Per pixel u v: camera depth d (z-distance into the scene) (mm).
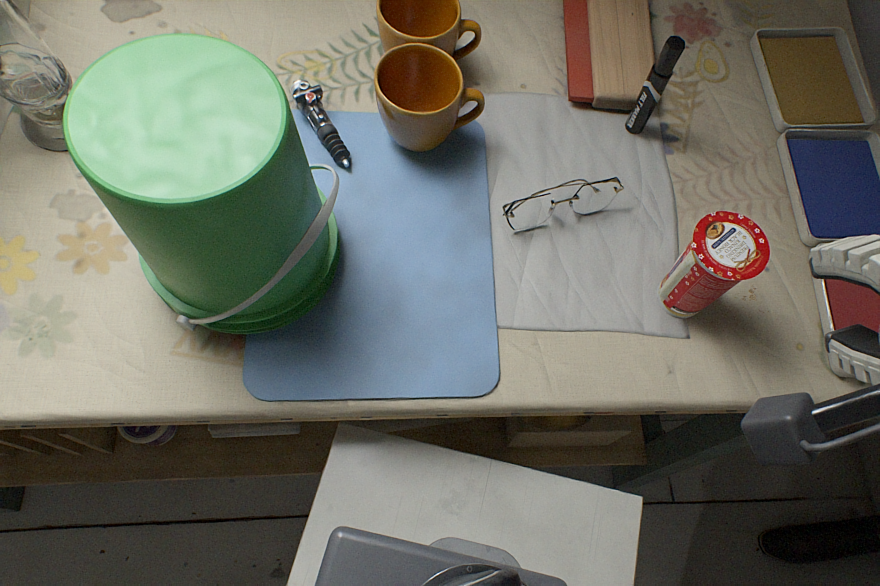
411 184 663
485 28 752
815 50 778
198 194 408
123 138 417
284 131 433
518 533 631
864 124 735
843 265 330
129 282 597
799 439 253
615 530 642
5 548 1302
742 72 769
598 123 719
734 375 627
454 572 437
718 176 711
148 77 435
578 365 614
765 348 641
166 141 419
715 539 1452
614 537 640
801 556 1403
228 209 423
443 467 646
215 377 574
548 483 652
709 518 1467
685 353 630
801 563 1445
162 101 430
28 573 1290
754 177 715
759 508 1487
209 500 1370
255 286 517
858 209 700
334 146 647
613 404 605
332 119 681
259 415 571
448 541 578
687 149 720
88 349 572
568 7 753
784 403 264
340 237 632
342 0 744
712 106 746
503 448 1241
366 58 718
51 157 634
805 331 653
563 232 665
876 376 333
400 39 636
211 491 1377
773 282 670
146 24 703
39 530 1319
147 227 431
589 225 671
